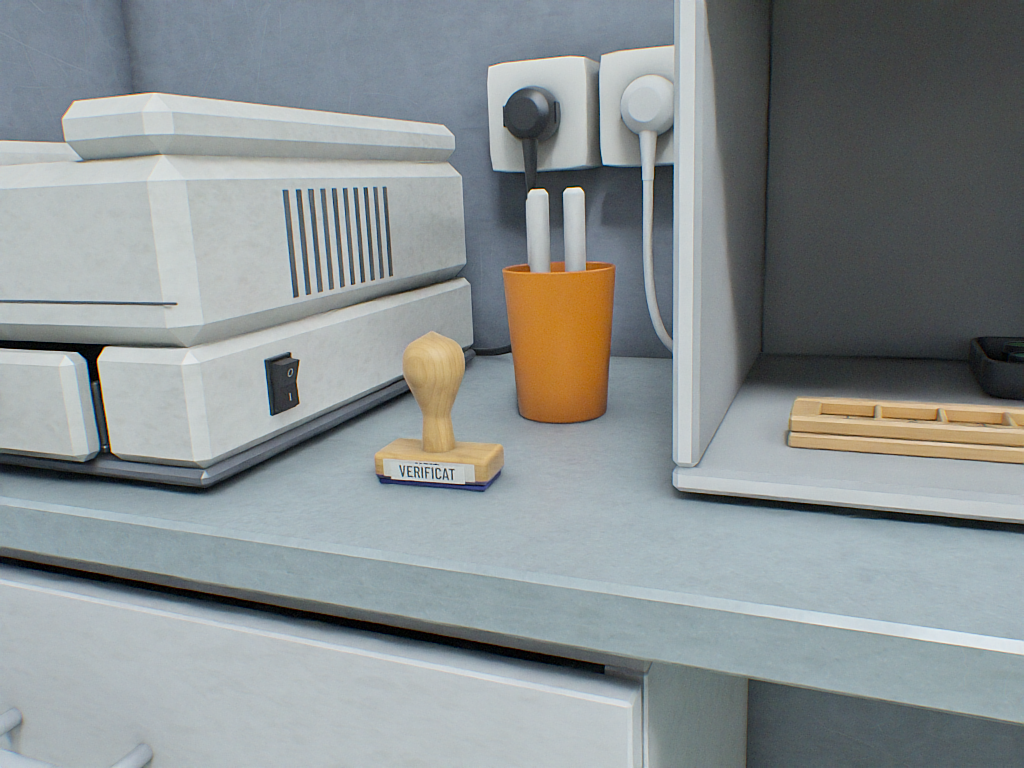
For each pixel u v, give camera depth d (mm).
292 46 782
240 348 439
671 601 306
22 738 480
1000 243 551
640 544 348
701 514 377
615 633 317
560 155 664
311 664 382
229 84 817
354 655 371
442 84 735
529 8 691
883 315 588
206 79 826
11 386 439
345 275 525
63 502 427
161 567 402
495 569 333
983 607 287
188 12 816
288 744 400
